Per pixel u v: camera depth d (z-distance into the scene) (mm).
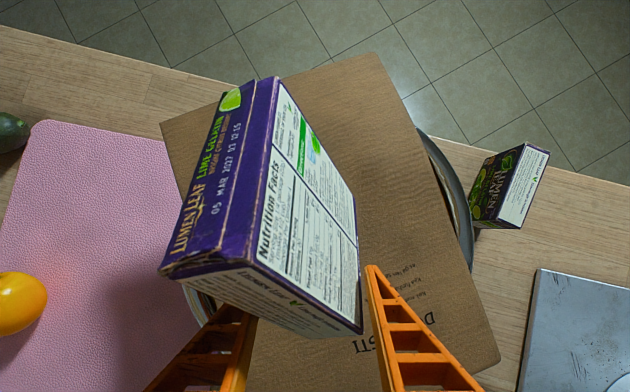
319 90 256
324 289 93
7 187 367
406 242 237
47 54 382
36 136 370
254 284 73
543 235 351
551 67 1299
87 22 1356
